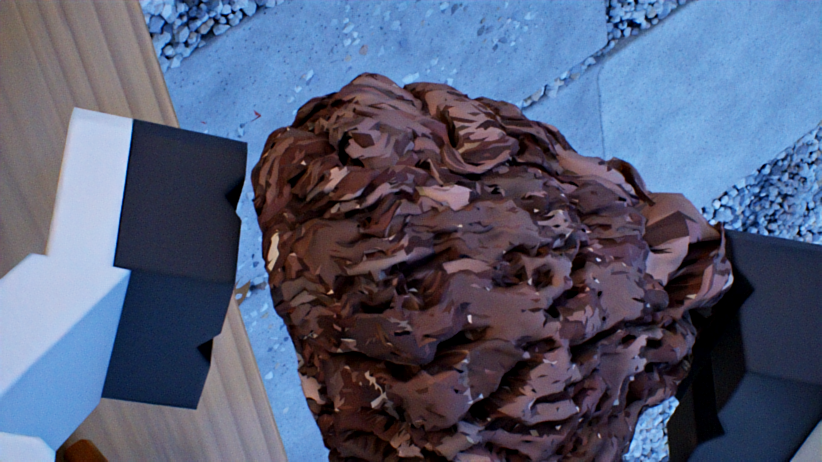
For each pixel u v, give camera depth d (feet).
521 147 0.518
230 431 1.798
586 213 0.515
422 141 0.503
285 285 0.490
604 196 0.517
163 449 1.752
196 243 0.508
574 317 0.497
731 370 0.540
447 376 0.478
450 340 0.494
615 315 0.507
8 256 1.495
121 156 0.520
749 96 7.535
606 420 0.511
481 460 0.491
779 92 7.653
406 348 0.473
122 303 0.507
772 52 7.455
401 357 0.475
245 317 6.416
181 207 0.514
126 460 1.728
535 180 0.505
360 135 0.495
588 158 0.525
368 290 0.481
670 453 0.578
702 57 7.181
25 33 1.380
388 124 0.501
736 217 8.026
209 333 0.519
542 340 0.494
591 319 0.500
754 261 0.555
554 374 0.492
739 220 8.074
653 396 0.527
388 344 0.475
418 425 0.483
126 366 0.531
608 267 0.507
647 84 7.062
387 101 0.511
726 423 0.547
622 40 6.879
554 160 0.521
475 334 0.491
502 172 0.508
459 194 0.495
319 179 0.494
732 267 0.553
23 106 1.418
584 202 0.515
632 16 6.815
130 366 0.531
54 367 0.486
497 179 0.504
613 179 0.524
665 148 7.380
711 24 7.094
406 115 0.509
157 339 0.521
